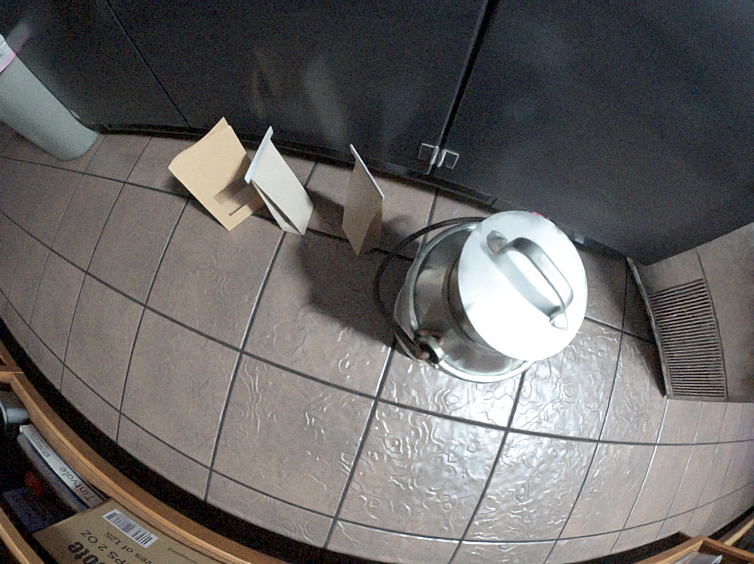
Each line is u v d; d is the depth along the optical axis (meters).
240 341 0.602
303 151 0.677
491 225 0.286
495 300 0.270
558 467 0.547
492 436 0.568
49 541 0.133
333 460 0.552
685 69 0.135
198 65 0.369
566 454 0.554
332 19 0.267
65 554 0.137
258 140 0.674
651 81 0.180
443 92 0.345
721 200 0.238
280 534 0.503
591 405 0.581
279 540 0.499
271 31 0.295
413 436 0.568
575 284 0.275
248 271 0.635
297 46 0.319
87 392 0.549
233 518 0.506
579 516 0.509
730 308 0.331
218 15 0.265
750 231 0.246
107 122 0.583
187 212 0.665
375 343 0.609
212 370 0.585
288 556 0.474
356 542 0.505
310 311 0.620
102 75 0.376
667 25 0.108
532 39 0.218
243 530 0.500
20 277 0.608
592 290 0.645
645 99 0.206
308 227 0.662
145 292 0.618
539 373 0.599
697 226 0.320
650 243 0.442
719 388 0.364
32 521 0.200
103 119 0.567
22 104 0.342
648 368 0.600
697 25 0.080
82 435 0.496
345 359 0.601
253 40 0.313
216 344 0.598
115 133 0.736
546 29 0.198
